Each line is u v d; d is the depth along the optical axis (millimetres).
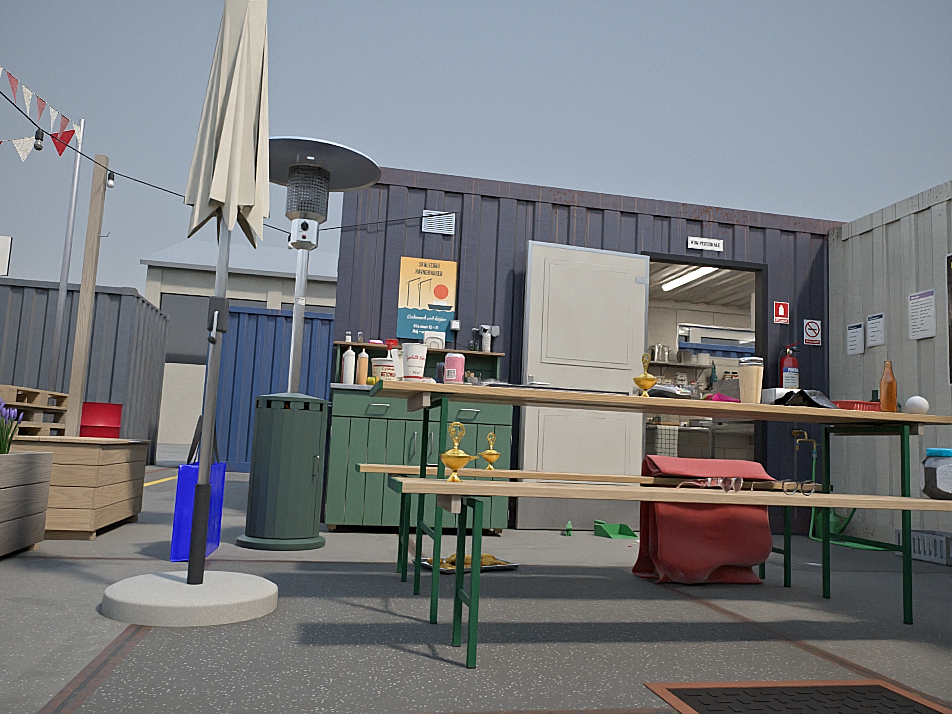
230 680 1725
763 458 5794
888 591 3390
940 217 4996
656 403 2576
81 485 3760
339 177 4413
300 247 4085
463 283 5456
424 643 2126
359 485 4592
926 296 5063
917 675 2041
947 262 4908
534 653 2077
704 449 8950
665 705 1697
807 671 2028
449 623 2379
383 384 2393
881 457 5373
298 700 1615
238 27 2596
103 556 3317
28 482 3264
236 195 2506
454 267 5451
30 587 2612
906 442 2772
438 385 2429
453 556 3487
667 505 3333
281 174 4390
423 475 2852
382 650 2034
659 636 2341
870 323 5573
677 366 8847
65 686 1632
